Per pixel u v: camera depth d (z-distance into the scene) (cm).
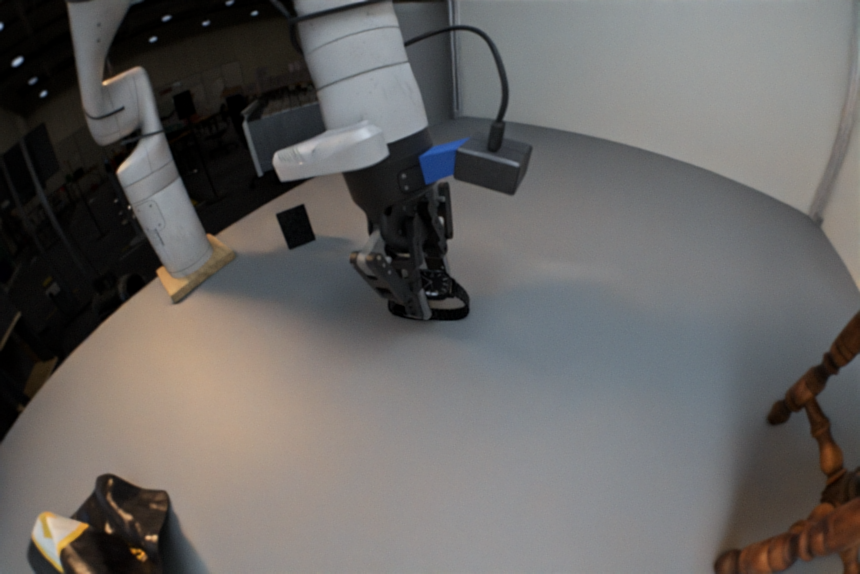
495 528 18.3
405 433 24.4
